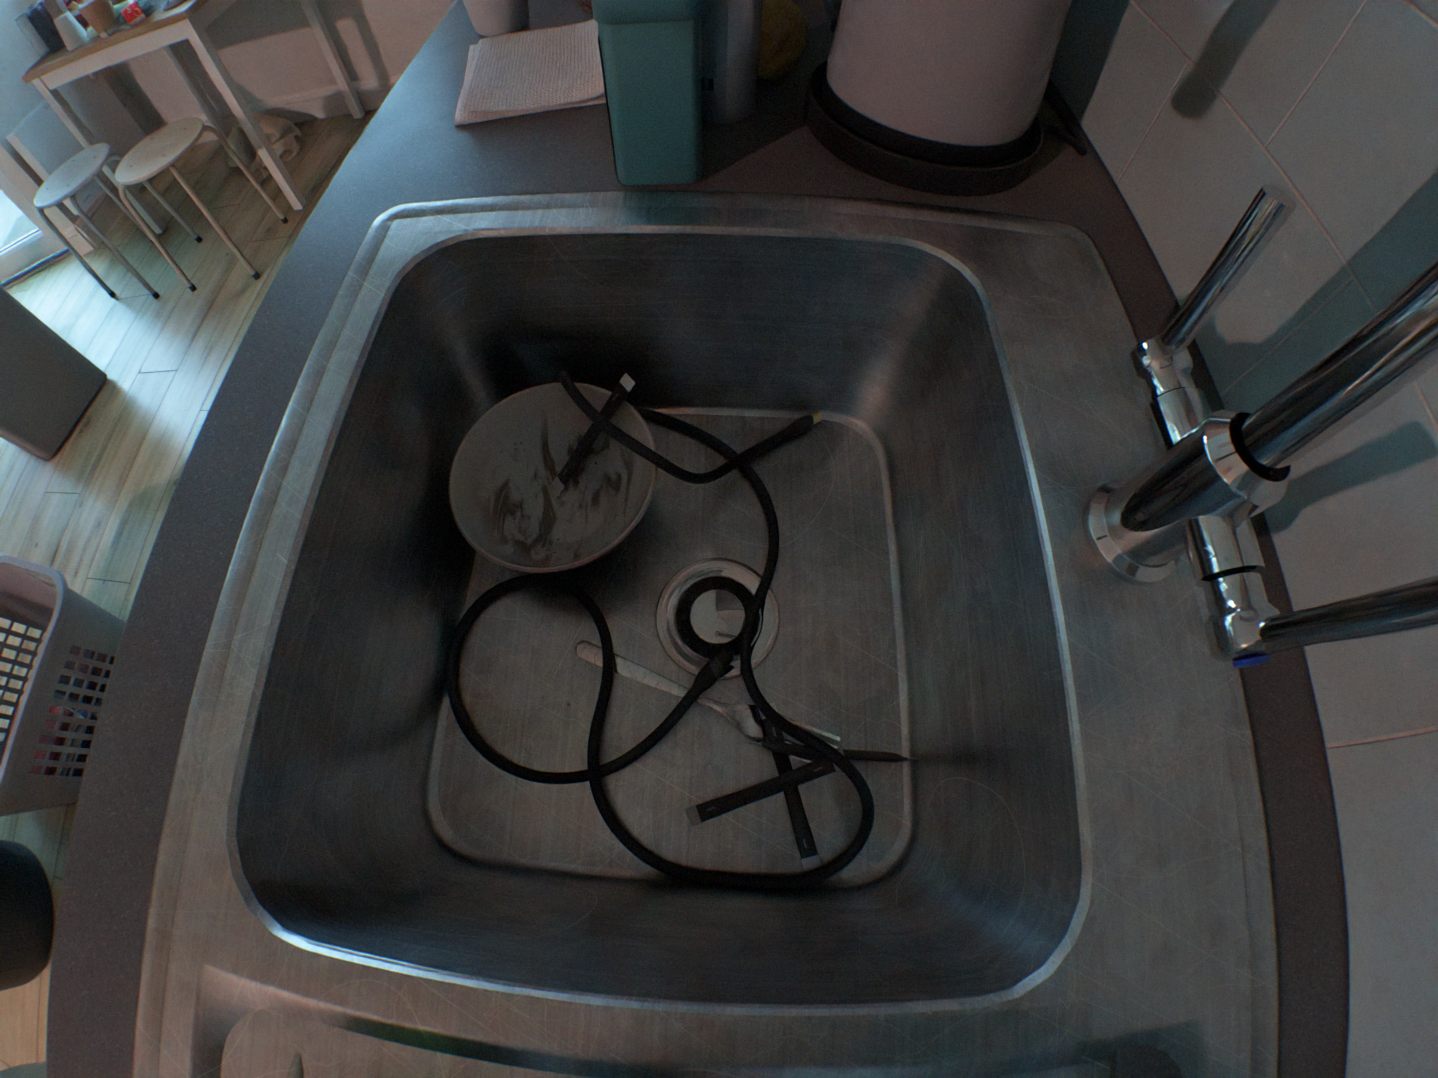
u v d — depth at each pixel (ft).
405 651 1.136
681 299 1.245
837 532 1.425
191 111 6.461
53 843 3.134
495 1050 0.560
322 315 1.038
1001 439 0.938
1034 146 1.120
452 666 1.284
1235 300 0.854
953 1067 0.536
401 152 1.266
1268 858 0.592
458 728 1.252
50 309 5.591
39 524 4.274
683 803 1.181
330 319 1.014
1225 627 0.560
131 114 6.109
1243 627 0.542
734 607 1.344
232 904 0.616
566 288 1.229
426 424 1.213
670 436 1.549
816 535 1.423
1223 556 0.580
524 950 0.700
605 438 1.432
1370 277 0.582
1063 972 0.569
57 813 3.229
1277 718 0.678
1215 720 0.679
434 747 1.226
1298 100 0.647
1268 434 0.513
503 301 1.265
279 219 5.842
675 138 1.047
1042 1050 0.532
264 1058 0.552
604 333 1.349
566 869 1.125
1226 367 0.889
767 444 1.492
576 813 1.176
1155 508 0.672
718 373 1.454
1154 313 0.999
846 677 1.281
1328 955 0.531
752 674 1.256
